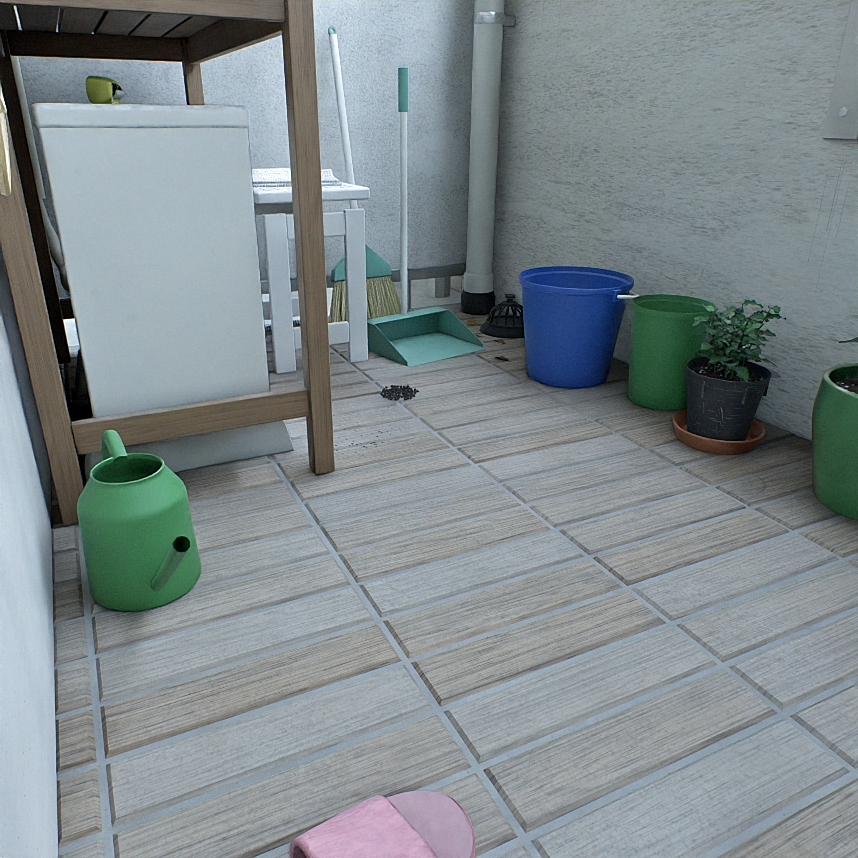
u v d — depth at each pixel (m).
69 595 0.850
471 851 0.530
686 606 0.838
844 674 0.736
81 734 0.659
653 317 1.338
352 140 1.885
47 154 0.861
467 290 2.083
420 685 0.724
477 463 1.191
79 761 0.632
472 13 1.903
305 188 0.969
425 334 1.878
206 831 0.570
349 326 1.631
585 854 0.554
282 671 0.735
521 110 1.893
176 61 1.540
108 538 0.784
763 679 0.729
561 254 1.844
